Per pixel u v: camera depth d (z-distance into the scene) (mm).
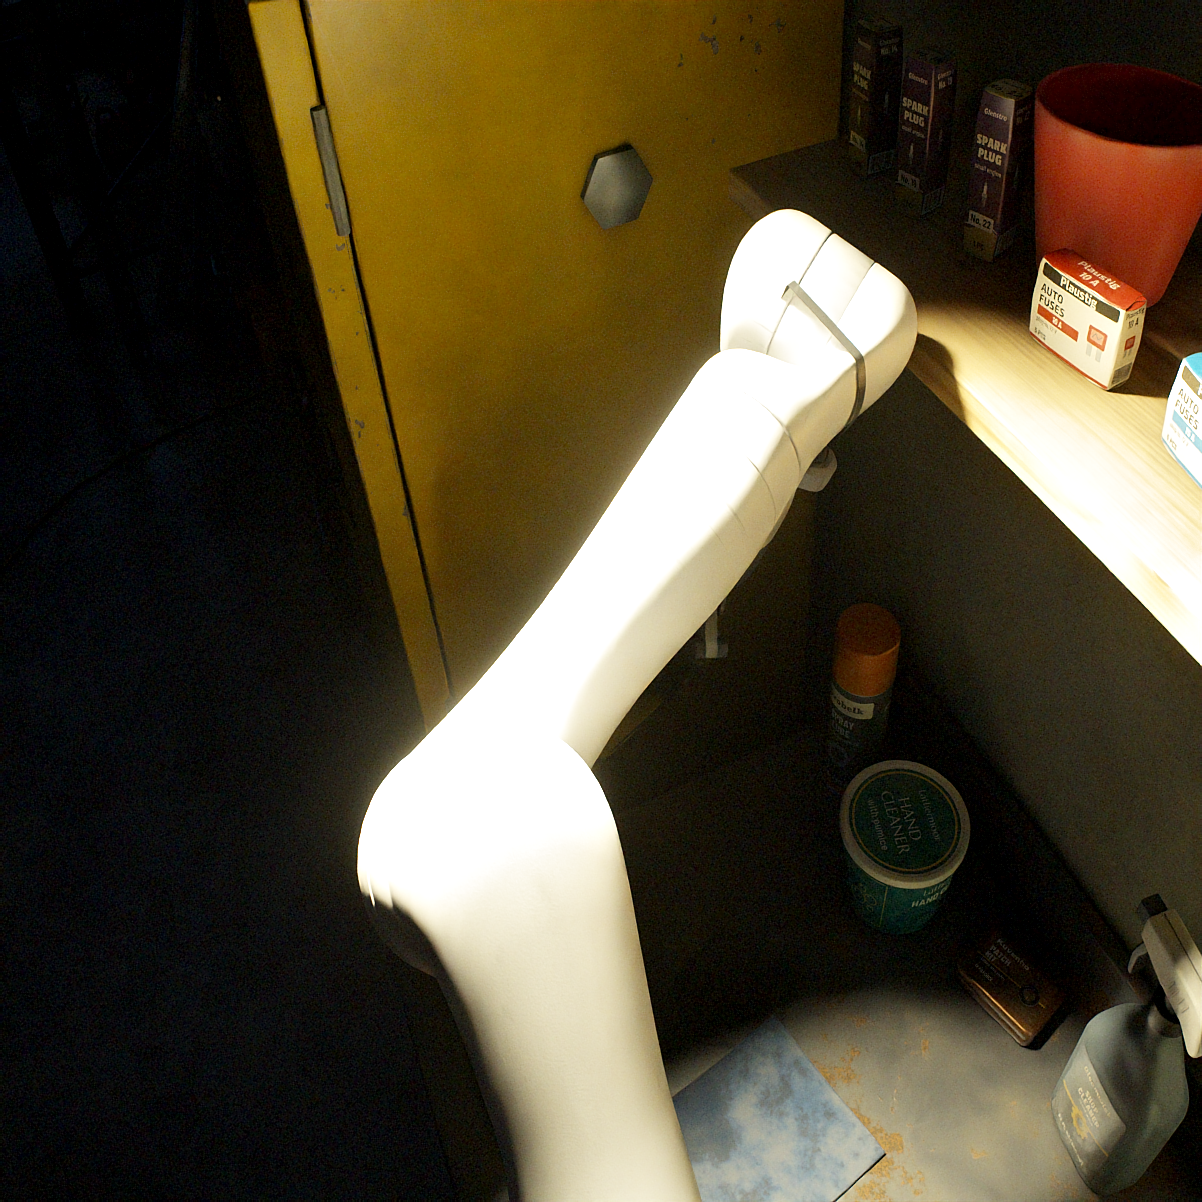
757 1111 917
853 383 517
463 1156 919
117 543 2999
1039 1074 909
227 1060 1945
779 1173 879
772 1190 870
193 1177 1800
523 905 376
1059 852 953
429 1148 1806
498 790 380
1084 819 902
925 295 607
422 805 381
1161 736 778
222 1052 1956
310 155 781
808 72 901
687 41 844
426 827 376
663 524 474
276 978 2052
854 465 1135
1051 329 552
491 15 774
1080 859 923
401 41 760
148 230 4367
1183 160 505
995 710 998
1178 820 781
